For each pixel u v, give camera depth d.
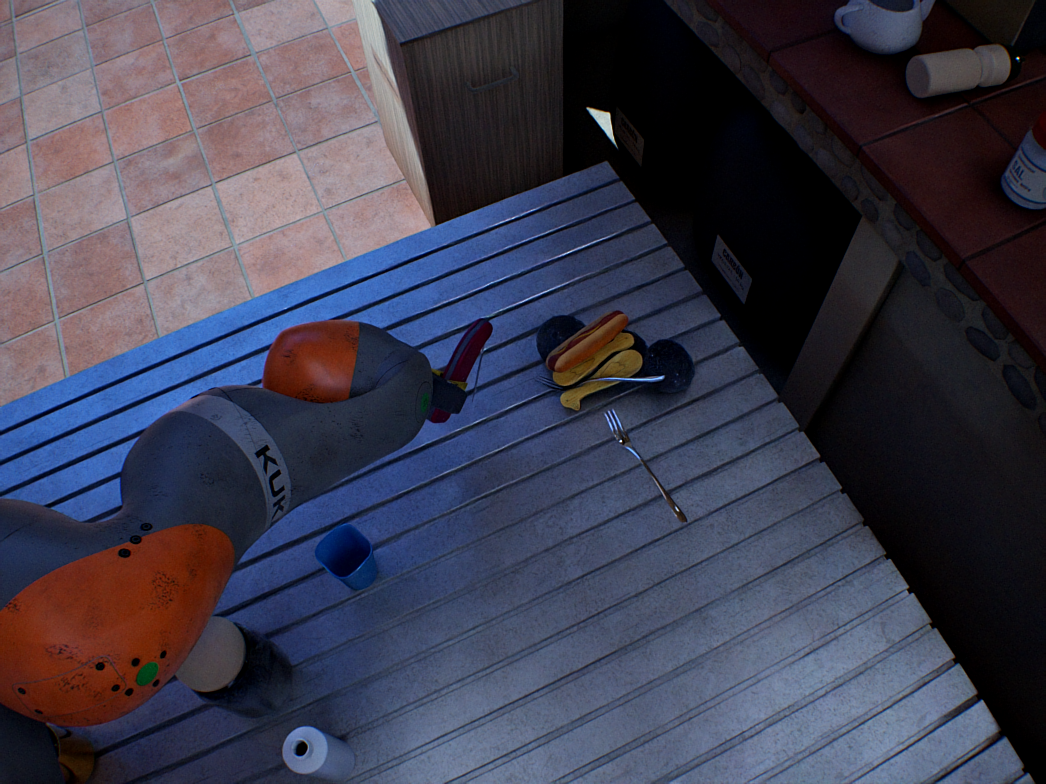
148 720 1.040
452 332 1.319
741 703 1.029
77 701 0.494
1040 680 1.312
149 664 0.521
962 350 1.210
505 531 1.165
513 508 1.168
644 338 1.295
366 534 1.157
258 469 0.673
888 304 1.340
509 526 1.165
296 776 1.004
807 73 1.242
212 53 2.790
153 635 0.522
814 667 1.046
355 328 0.836
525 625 1.089
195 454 0.635
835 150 1.248
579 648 1.072
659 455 1.205
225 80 2.715
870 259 1.306
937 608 1.553
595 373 1.234
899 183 1.128
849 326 1.441
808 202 1.738
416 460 1.209
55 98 2.728
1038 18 1.194
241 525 0.645
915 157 1.152
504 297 1.341
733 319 2.077
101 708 0.506
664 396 1.245
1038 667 1.306
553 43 1.932
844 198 1.751
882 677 1.035
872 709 1.028
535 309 1.328
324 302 1.350
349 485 1.193
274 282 2.286
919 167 1.143
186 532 0.579
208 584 0.584
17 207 2.481
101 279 2.320
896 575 1.099
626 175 2.321
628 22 1.963
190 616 0.558
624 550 1.133
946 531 1.431
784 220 1.756
